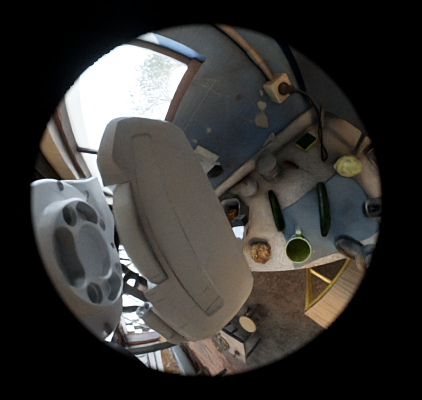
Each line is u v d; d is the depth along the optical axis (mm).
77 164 214
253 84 124
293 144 267
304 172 234
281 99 125
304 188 234
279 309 452
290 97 125
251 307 737
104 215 56
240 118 233
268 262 298
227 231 62
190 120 233
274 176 312
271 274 761
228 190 629
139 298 766
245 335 491
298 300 355
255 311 597
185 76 125
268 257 295
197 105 191
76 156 184
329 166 143
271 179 337
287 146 295
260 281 836
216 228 57
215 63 81
